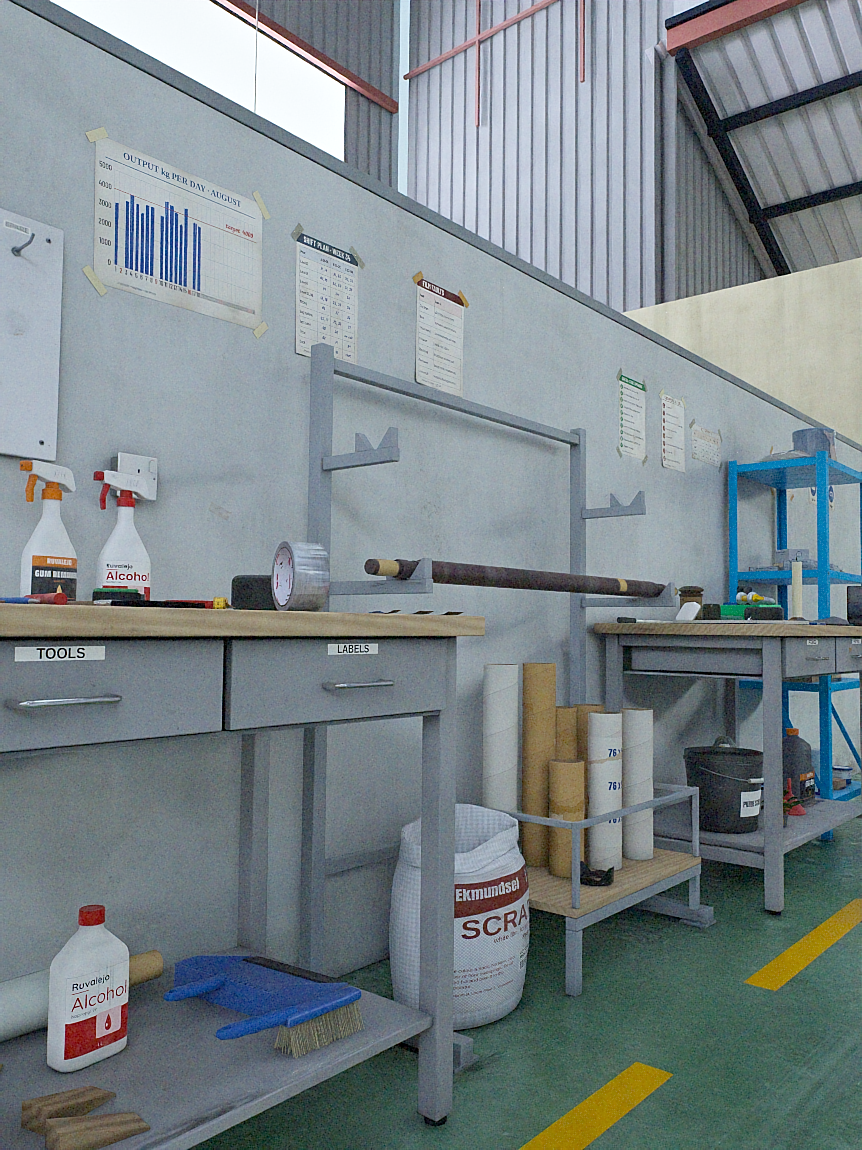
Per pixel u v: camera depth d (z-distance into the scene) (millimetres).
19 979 1511
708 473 4050
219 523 2033
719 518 4129
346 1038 1508
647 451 3611
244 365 2098
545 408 3057
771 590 4597
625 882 2419
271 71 7904
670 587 2827
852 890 3086
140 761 1867
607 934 2614
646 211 7366
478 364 2780
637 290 7382
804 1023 2036
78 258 1793
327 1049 1468
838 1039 1958
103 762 1805
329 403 2175
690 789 2687
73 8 6514
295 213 2230
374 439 2421
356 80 8575
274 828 2128
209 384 2023
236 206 2092
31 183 1725
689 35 7042
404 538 2501
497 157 8356
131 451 1871
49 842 1717
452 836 1642
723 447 4185
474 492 2747
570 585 2438
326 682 1392
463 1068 1807
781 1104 1686
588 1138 1566
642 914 2801
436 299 2633
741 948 2511
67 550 1577
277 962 1840
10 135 1697
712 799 3074
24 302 1689
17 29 1713
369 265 2425
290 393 2202
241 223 2102
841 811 3458
